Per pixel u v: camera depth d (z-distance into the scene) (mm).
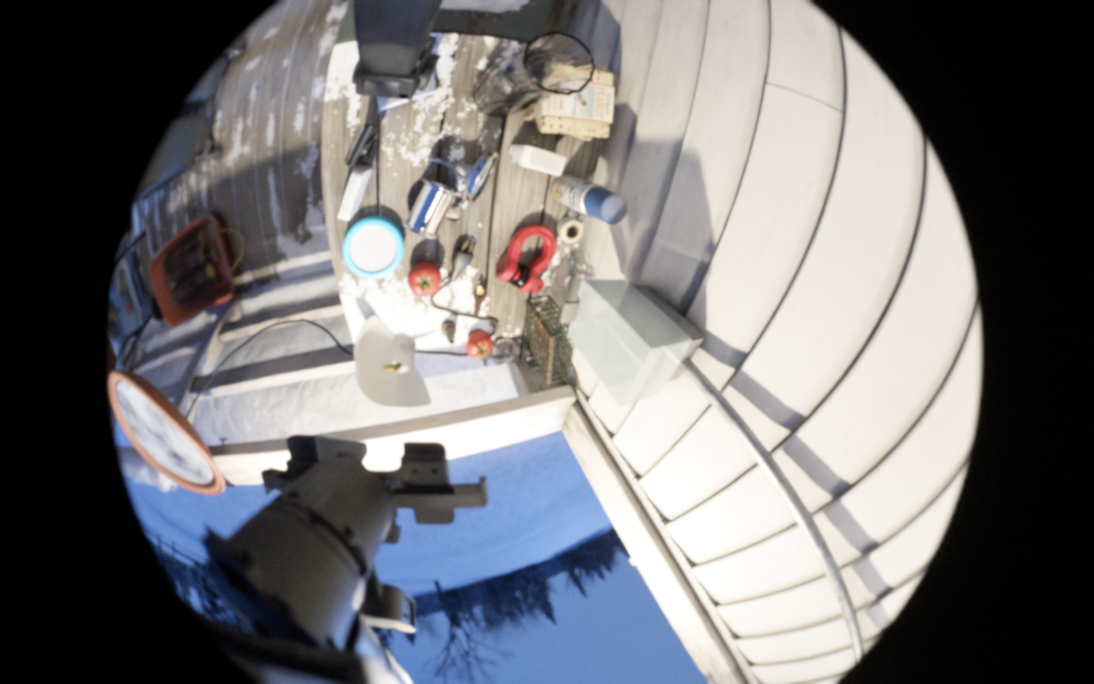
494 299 522
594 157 395
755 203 206
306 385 777
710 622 262
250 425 630
